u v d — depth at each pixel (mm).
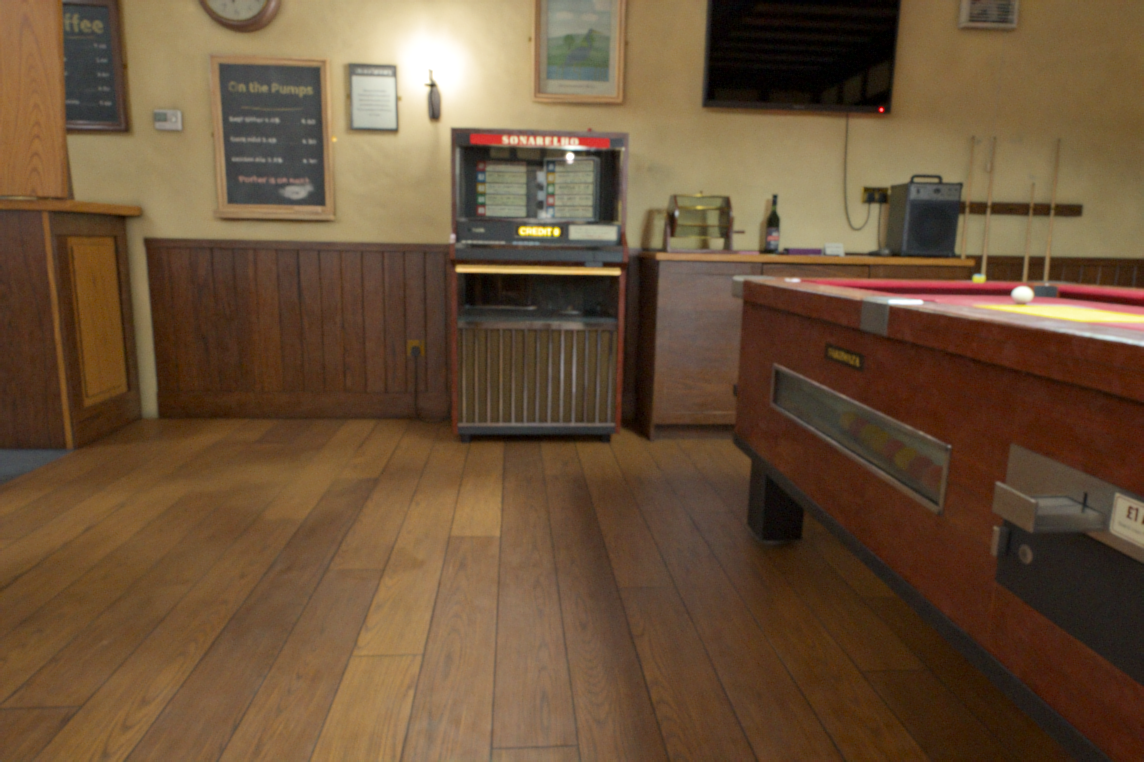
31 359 3119
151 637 1726
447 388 3872
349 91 3567
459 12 3542
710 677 1614
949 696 1564
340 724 1432
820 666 1665
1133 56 3841
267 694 1521
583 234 3263
